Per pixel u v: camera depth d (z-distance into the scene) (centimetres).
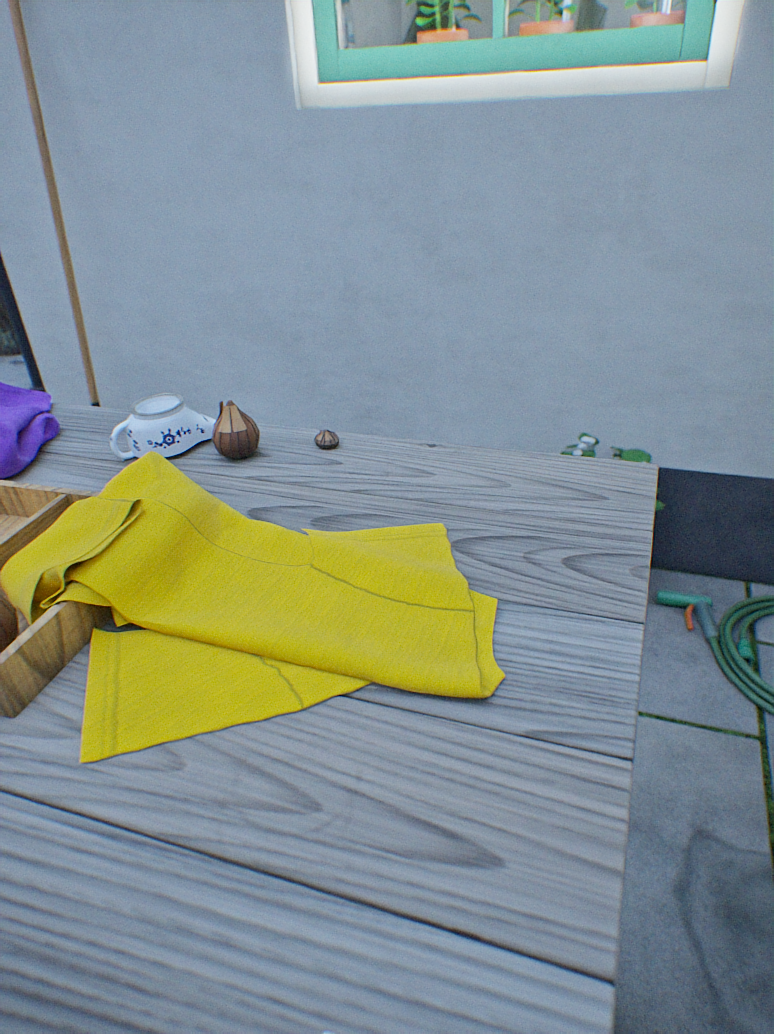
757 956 111.3
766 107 137.1
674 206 150.4
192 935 32.7
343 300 185.5
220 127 172.9
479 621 49.3
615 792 37.8
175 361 213.0
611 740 40.6
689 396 169.3
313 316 190.6
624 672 45.0
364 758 40.5
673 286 158.3
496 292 171.5
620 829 36.0
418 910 33.1
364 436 75.8
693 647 168.8
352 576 53.4
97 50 173.2
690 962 111.0
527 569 54.6
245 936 32.5
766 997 106.5
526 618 49.8
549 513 61.1
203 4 160.2
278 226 180.9
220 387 212.5
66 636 48.0
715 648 165.3
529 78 148.8
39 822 38.1
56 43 175.6
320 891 34.6
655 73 141.6
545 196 157.4
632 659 45.9
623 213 154.1
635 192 151.4
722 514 181.6
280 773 39.9
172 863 35.7
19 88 184.8
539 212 159.4
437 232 168.9
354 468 69.9
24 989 31.1
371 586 52.3
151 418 71.5
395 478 67.7
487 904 33.1
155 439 71.9
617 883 33.6
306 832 36.7
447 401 190.6
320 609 50.7
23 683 44.8
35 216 203.0
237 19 159.5
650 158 147.4
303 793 38.7
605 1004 29.4
